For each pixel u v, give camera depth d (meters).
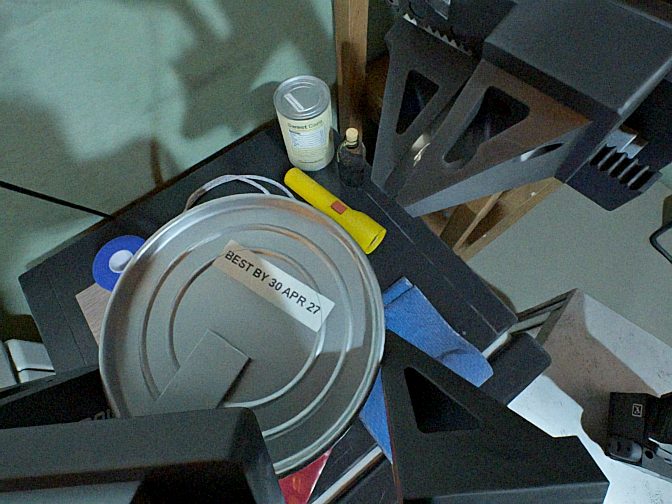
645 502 0.478
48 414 0.073
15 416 0.067
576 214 1.406
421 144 0.107
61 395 0.077
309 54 0.570
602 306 0.582
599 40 0.064
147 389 0.087
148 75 0.436
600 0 0.065
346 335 0.088
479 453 0.058
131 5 0.371
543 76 0.069
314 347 0.088
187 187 0.525
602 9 0.064
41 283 0.474
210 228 0.100
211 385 0.084
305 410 0.083
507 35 0.070
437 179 0.094
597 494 0.053
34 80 0.368
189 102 0.500
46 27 0.342
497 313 0.436
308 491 0.369
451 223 0.609
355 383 0.085
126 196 0.556
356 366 0.086
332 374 0.086
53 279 0.476
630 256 1.330
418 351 0.085
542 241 1.367
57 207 0.496
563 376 0.543
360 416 0.380
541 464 0.055
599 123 0.068
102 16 0.363
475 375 0.386
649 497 0.479
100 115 0.437
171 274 0.096
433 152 0.092
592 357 0.552
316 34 0.549
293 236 0.097
